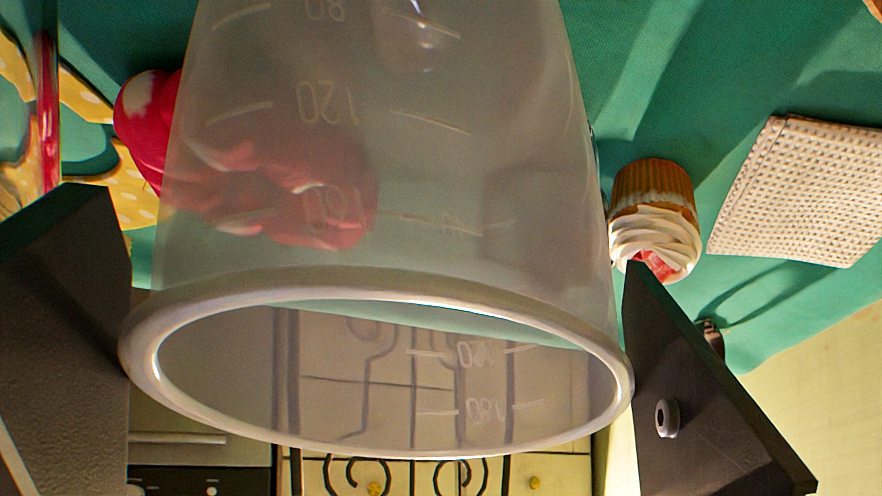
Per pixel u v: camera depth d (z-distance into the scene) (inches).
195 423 46.53
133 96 9.19
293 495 32.22
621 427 58.74
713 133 12.12
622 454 58.47
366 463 52.87
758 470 2.93
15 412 2.30
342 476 51.69
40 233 2.53
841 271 19.02
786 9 9.36
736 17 9.45
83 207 2.84
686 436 3.74
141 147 9.52
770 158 12.56
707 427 3.45
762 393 36.32
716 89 10.94
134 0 8.50
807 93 11.19
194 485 46.03
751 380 37.44
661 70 10.41
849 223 15.60
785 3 9.26
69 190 2.92
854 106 11.62
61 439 2.58
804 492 2.72
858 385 28.83
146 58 9.46
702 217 15.27
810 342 32.15
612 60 10.12
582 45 9.78
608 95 10.90
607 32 9.56
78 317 2.75
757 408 3.17
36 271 2.47
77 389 2.72
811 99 11.35
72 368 2.69
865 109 11.73
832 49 10.21
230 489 47.29
